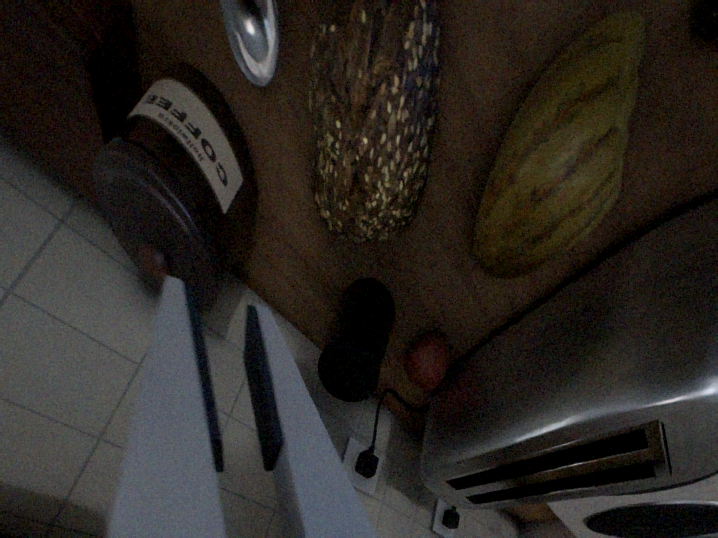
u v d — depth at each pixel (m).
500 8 0.137
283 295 0.313
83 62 0.152
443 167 0.191
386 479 0.442
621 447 0.205
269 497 0.319
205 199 0.183
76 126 0.178
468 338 0.303
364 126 0.163
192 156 0.174
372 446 0.388
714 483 0.333
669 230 0.177
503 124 0.169
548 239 0.160
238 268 0.297
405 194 0.191
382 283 0.273
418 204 0.204
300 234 0.252
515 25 0.140
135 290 0.248
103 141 0.182
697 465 0.195
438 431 0.316
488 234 0.173
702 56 0.136
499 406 0.246
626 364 0.171
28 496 0.204
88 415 0.226
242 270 0.298
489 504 0.349
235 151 0.198
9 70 0.163
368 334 0.258
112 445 0.234
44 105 0.173
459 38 0.147
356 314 0.260
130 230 0.191
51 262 0.216
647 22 0.132
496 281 0.246
